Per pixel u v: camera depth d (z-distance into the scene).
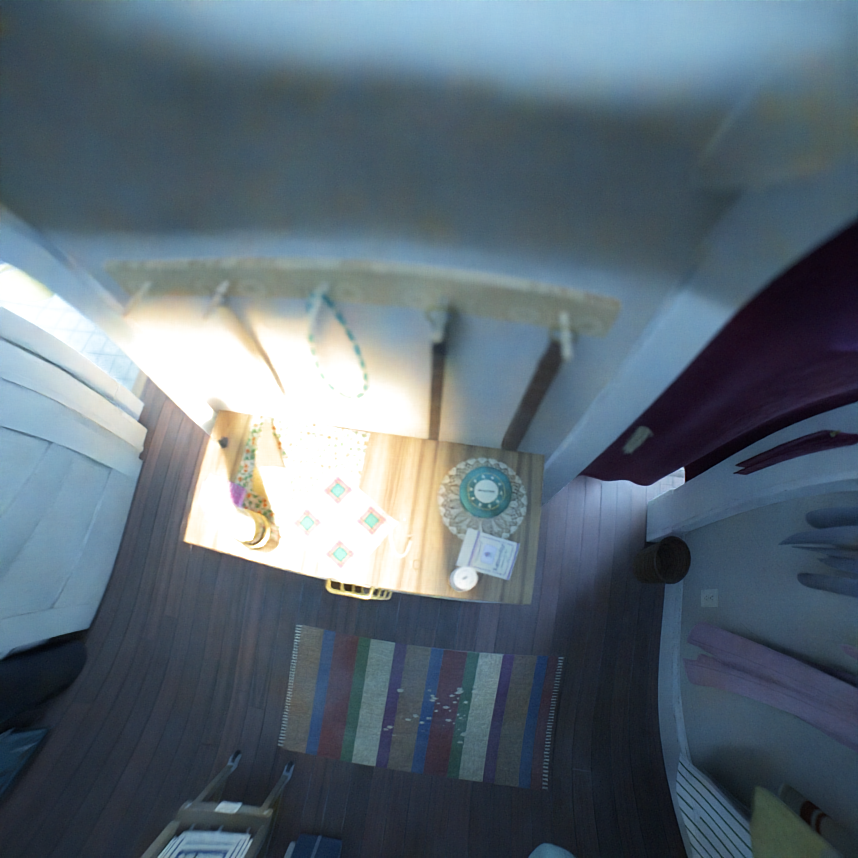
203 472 0.999
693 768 1.228
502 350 0.660
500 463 1.017
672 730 1.436
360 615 1.721
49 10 0.302
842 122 0.196
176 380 0.886
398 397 0.864
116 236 0.488
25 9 0.307
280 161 0.373
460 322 0.611
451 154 0.353
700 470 1.569
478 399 0.823
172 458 1.966
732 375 0.851
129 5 0.283
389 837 1.375
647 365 0.587
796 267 0.564
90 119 0.355
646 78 0.263
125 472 1.804
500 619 1.718
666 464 1.453
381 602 1.745
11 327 1.321
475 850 1.366
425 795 1.420
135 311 0.664
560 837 1.383
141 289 0.538
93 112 0.349
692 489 1.491
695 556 1.572
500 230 0.439
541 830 1.387
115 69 0.316
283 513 0.966
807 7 0.058
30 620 1.407
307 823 1.389
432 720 1.536
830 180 0.298
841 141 0.193
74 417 1.490
